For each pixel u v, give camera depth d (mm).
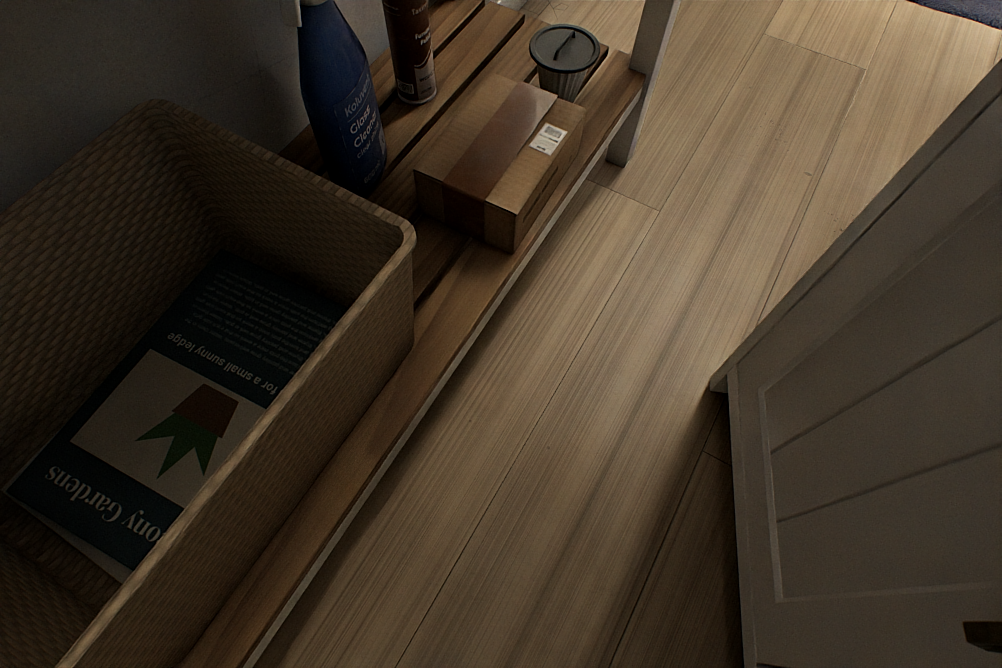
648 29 701
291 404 375
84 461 493
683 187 884
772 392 562
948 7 1087
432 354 562
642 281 805
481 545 642
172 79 538
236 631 451
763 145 927
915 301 372
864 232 433
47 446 499
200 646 446
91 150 453
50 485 483
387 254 463
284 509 467
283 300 568
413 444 694
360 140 582
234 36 575
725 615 613
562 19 1066
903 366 375
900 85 995
